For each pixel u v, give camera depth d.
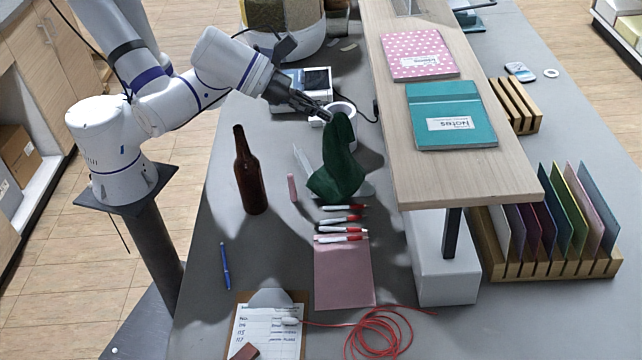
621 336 1.001
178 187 2.767
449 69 1.093
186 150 3.011
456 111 0.976
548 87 1.670
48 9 2.809
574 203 1.064
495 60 1.821
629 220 1.222
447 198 0.819
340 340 1.035
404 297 1.102
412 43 1.191
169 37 4.163
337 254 1.201
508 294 1.090
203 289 1.153
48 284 2.324
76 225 2.599
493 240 1.119
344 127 1.211
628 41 3.340
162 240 1.739
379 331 1.037
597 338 1.001
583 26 3.832
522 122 1.476
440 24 1.280
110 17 1.112
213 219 1.318
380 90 1.071
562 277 1.102
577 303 1.062
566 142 1.455
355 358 1.000
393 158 0.902
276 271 1.178
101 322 2.152
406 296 1.103
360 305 1.092
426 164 0.884
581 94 1.628
